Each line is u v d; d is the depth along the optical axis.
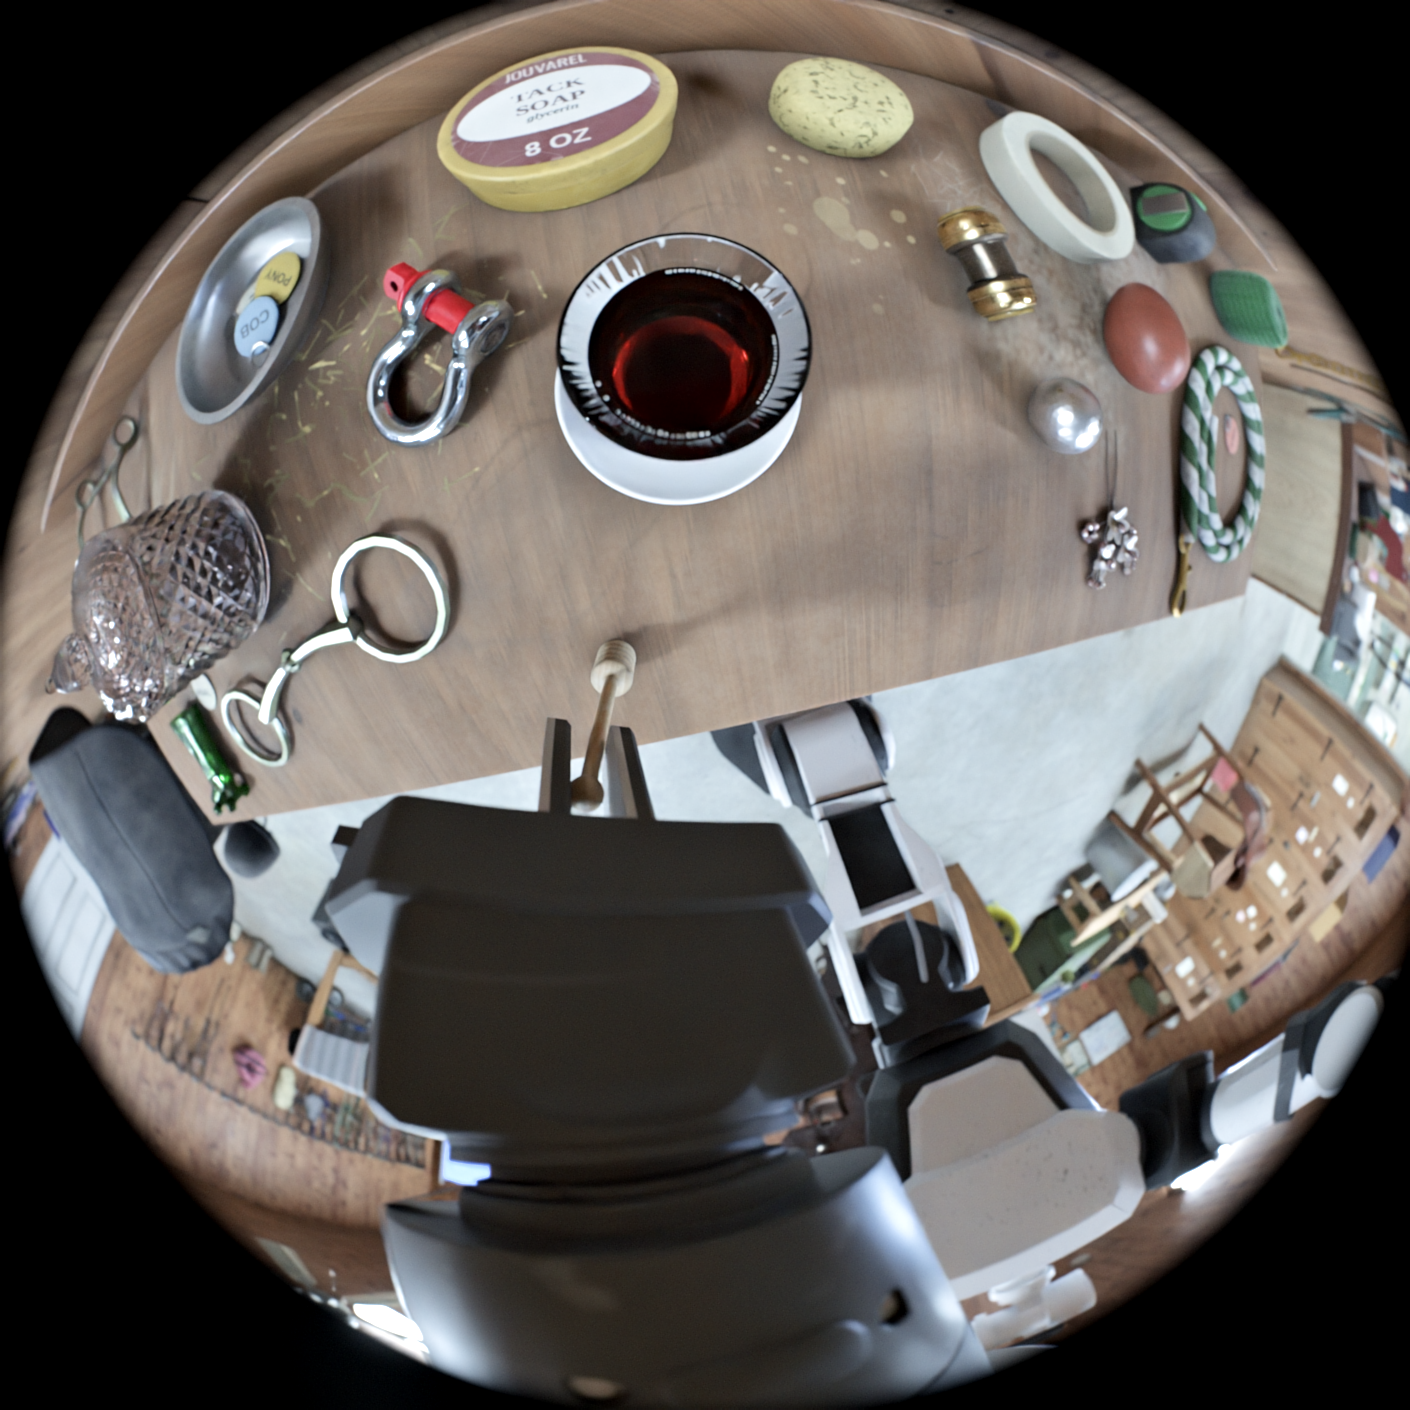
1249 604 1.375
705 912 0.079
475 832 0.074
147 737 0.532
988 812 1.789
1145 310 0.092
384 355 0.113
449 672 0.215
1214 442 0.153
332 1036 1.434
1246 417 0.139
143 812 0.336
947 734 1.478
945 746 1.509
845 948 0.453
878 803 0.526
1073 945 2.382
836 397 0.166
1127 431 0.171
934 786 1.621
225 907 0.580
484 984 0.052
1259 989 1.387
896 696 1.356
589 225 0.110
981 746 1.541
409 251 0.095
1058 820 1.982
